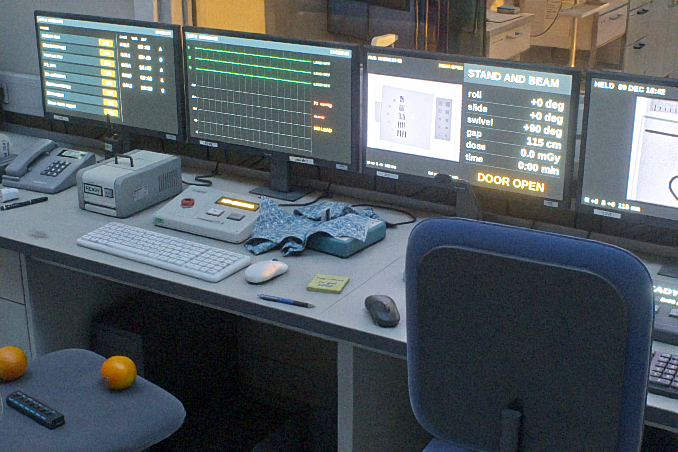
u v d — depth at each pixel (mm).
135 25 2906
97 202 2719
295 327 2243
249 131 2810
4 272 2667
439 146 2524
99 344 2844
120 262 2416
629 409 1694
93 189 2710
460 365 1801
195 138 2918
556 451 1783
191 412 3017
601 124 2297
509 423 1769
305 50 2639
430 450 2100
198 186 2741
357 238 2441
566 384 1714
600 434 1725
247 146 2830
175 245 2458
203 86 2845
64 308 2771
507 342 1734
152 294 2997
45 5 3359
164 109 2943
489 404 1808
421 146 2550
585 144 2331
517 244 1662
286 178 2859
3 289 2691
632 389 1675
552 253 1637
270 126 2769
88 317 2861
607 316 1622
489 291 1707
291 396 3295
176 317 2871
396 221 2677
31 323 2678
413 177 2589
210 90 2837
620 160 2299
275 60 2696
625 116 2263
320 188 2905
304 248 2499
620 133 2281
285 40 2662
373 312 2105
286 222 2571
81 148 3315
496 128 2431
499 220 2646
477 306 1731
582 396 1709
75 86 3098
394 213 2735
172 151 3265
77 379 2362
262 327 3294
